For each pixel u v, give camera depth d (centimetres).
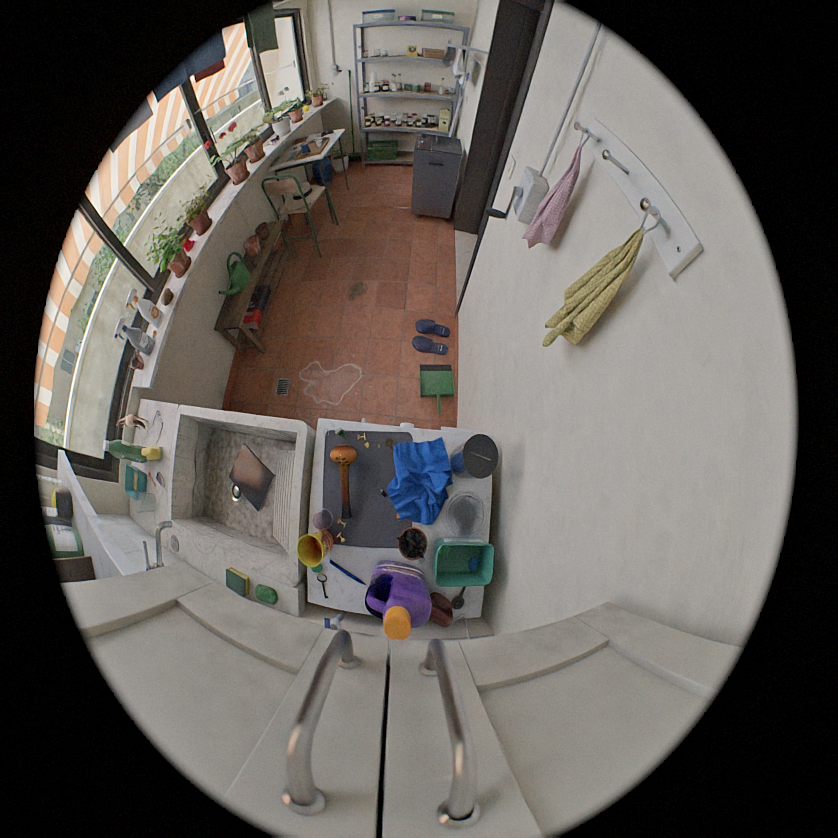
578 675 10.7
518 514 60.8
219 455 88.1
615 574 23.3
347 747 6.1
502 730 7.8
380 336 174.3
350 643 13.9
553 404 48.9
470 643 18.2
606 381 31.5
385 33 67.3
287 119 97.3
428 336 176.7
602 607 18.9
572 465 40.0
